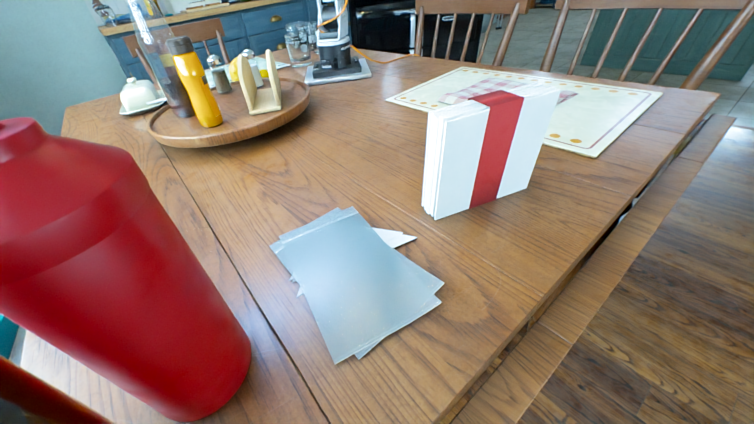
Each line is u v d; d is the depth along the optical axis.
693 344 0.869
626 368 0.843
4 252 0.099
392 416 0.198
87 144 0.131
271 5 2.371
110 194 0.119
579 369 0.856
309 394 0.215
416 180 0.407
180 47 0.479
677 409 0.759
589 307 0.272
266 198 0.419
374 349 0.234
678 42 0.746
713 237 1.147
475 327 0.238
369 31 2.179
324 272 0.297
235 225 0.380
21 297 0.111
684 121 0.438
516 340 0.941
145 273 0.138
